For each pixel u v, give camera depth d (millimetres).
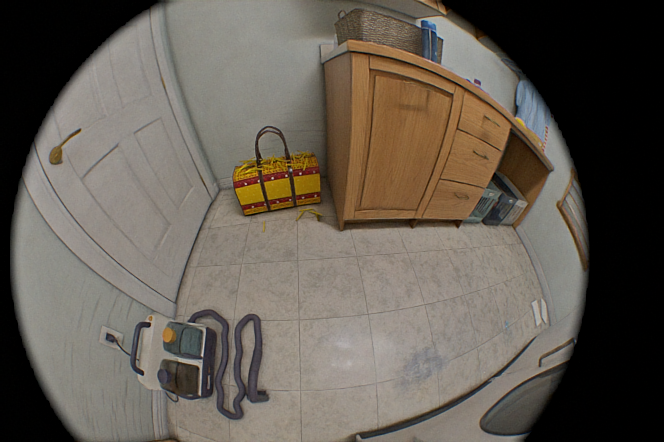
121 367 353
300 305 773
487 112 256
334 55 372
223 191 1364
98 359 257
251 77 677
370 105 422
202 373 532
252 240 1013
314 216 1075
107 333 337
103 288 369
